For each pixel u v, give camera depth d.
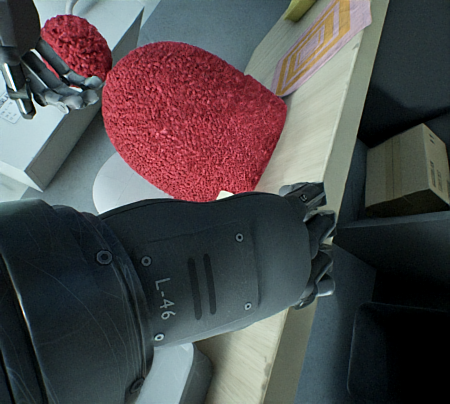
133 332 0.055
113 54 0.539
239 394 0.194
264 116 0.350
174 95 0.312
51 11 0.481
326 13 0.435
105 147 0.651
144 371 0.065
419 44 0.698
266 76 0.587
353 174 1.051
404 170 0.731
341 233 0.777
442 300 0.880
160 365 0.329
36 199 0.063
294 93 0.390
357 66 0.286
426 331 0.764
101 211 0.497
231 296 0.085
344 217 0.988
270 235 0.093
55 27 0.303
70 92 0.246
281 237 0.095
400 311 0.696
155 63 0.317
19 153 0.424
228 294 0.084
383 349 0.769
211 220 0.086
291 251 0.097
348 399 0.858
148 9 0.766
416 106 0.857
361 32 0.304
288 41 0.568
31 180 0.479
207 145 0.324
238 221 0.088
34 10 0.218
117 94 0.316
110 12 0.531
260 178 0.349
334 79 0.302
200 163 0.330
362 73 0.288
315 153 0.262
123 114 0.314
